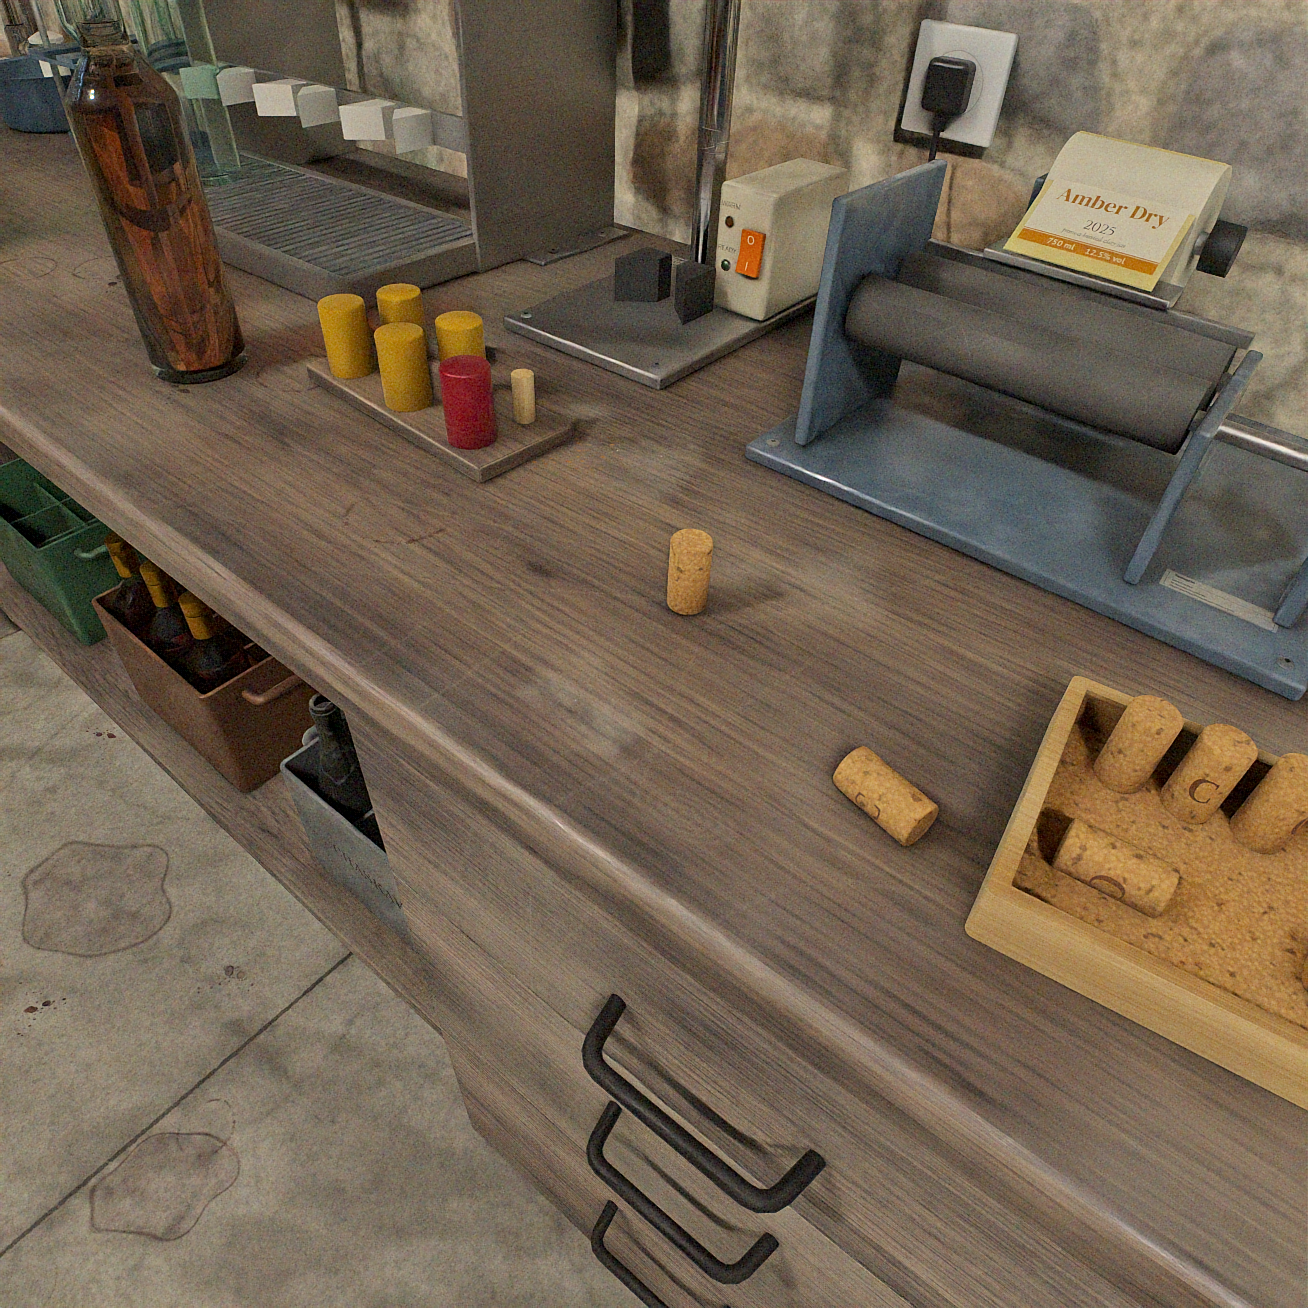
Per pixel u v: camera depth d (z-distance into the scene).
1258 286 0.675
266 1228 0.998
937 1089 0.321
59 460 0.610
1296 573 0.511
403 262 0.813
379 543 0.547
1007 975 0.355
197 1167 1.040
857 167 0.832
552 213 0.922
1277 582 0.542
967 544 0.560
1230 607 0.520
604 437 0.654
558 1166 0.813
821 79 0.799
